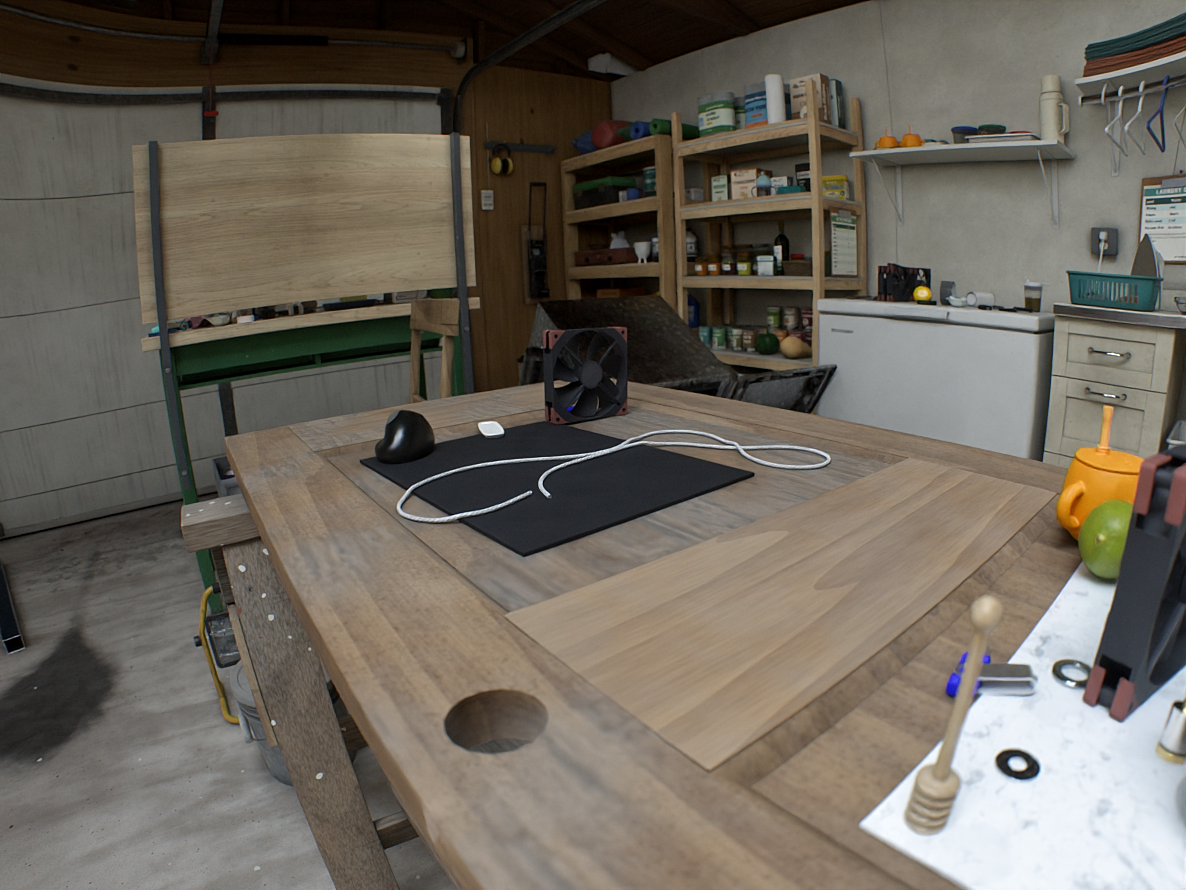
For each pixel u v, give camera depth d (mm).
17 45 2146
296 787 736
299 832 1019
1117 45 1572
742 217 3391
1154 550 239
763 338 3029
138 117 2432
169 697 1392
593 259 3927
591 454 796
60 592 1917
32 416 2414
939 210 2514
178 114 2544
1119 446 1637
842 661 342
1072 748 249
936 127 2407
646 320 2299
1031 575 432
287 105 2870
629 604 424
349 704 354
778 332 3110
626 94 3971
